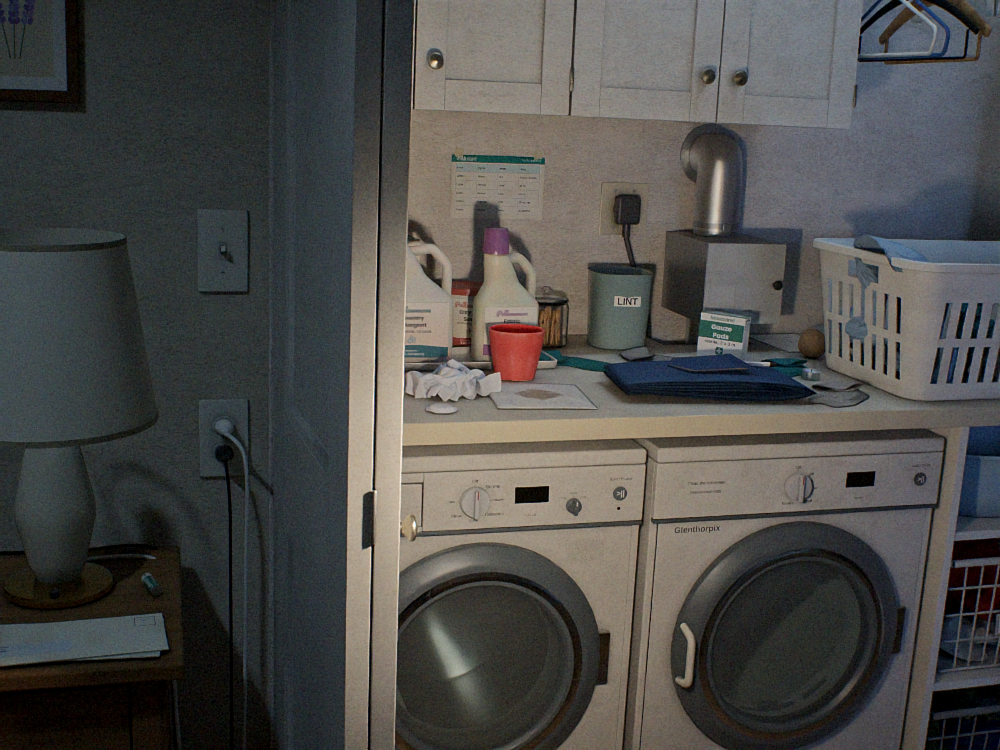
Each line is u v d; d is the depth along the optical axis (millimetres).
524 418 2041
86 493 1510
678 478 2175
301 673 1638
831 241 2575
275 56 1609
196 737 1830
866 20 2854
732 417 2130
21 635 1399
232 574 1787
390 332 1242
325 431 1418
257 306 1709
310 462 1460
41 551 1494
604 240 2803
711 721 2287
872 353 2635
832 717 2356
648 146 2780
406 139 1201
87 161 1604
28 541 1493
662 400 2213
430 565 2070
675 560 2226
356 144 1189
